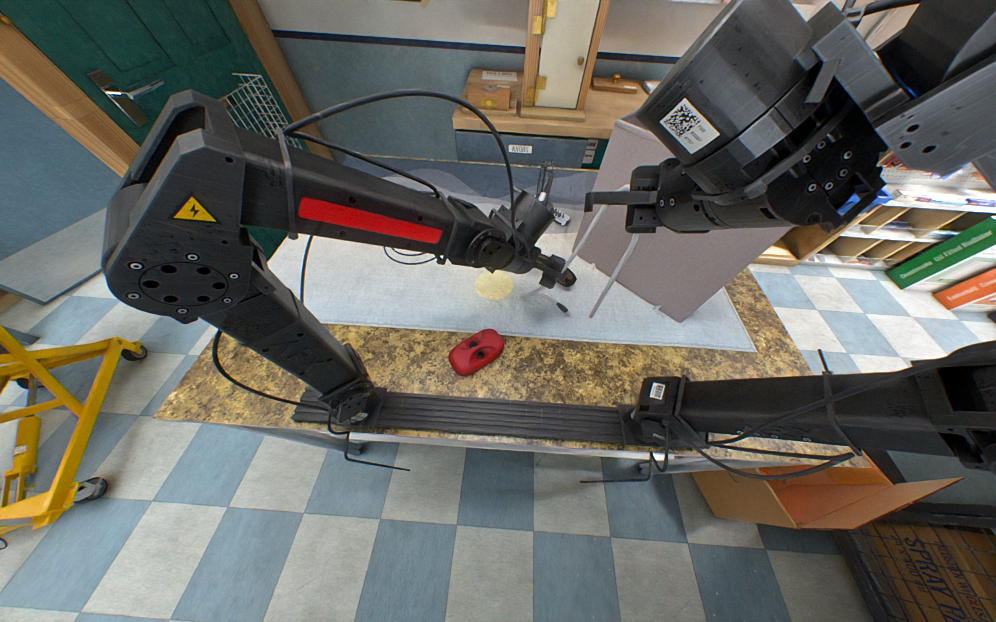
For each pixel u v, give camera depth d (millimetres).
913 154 102
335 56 1278
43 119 1329
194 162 131
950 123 94
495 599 923
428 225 261
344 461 1134
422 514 1045
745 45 110
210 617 877
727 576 977
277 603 900
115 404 1226
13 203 1322
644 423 377
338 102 1437
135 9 775
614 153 514
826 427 238
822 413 237
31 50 616
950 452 197
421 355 564
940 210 1583
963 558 758
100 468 1090
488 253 329
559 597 932
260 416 487
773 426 270
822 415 237
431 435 480
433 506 1060
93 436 1152
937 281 1711
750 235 434
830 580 981
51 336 1398
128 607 883
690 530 1047
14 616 863
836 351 1517
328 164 205
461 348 549
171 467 1101
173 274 157
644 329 619
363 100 188
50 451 1116
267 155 165
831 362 1477
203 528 999
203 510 1028
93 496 1013
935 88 93
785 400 264
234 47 1048
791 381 270
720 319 642
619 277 678
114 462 1103
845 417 225
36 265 1429
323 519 1026
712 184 149
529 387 534
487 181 931
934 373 201
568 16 819
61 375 1290
